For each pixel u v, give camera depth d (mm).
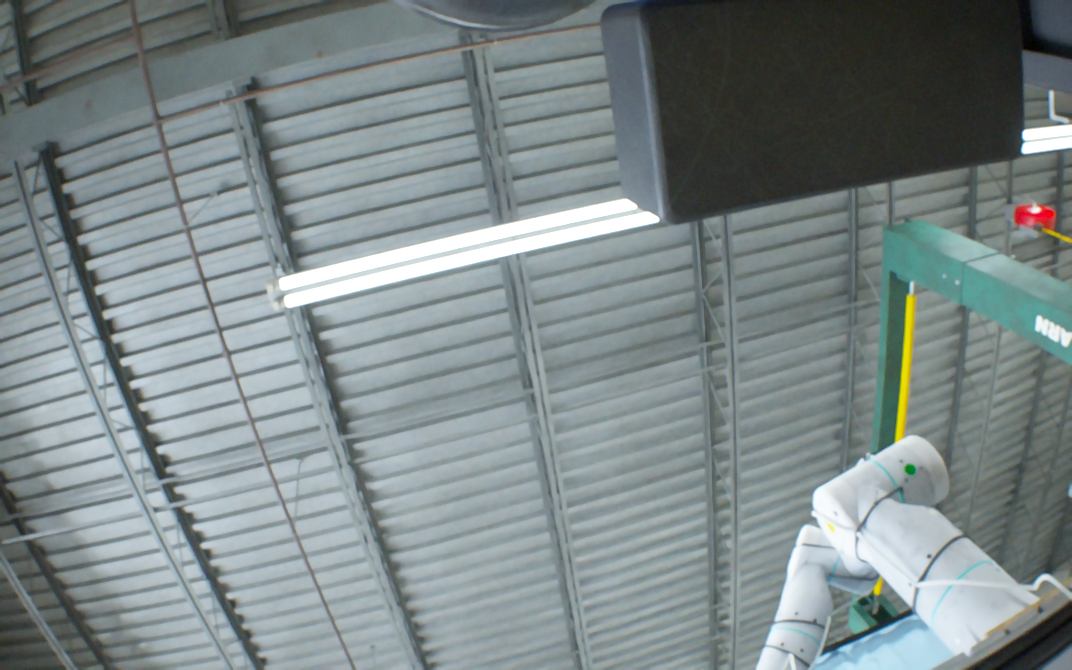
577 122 3954
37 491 4044
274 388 4177
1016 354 5563
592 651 5581
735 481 4707
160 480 4116
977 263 3178
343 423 4317
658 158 274
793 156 285
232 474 4281
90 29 3170
